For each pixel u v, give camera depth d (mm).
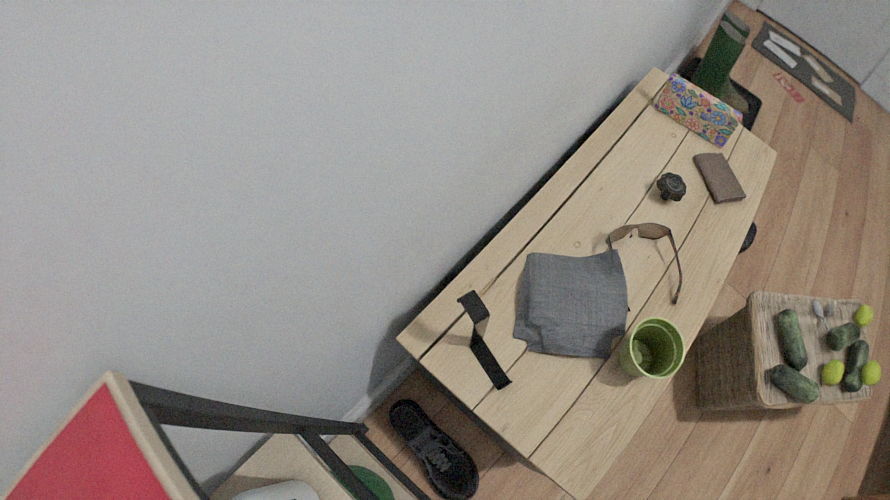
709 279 659
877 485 736
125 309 228
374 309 593
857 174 1288
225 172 235
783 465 844
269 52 204
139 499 175
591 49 589
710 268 668
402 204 450
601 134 814
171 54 160
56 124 132
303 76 235
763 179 753
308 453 527
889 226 1161
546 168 838
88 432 191
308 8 203
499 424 578
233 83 199
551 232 716
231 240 277
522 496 900
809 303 750
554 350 604
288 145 264
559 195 750
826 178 1281
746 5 1873
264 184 270
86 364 220
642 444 932
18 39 97
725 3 1660
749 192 739
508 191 730
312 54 228
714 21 1652
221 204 249
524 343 632
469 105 419
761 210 1225
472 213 653
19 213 136
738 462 873
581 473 536
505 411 586
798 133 1393
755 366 706
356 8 228
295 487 460
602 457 543
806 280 1094
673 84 763
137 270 220
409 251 553
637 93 870
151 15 139
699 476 873
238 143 229
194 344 311
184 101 182
